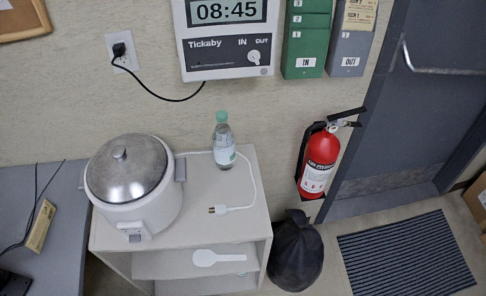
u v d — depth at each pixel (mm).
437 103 1097
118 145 612
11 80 581
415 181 1636
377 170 1432
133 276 916
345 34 620
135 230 624
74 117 727
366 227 1493
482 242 1361
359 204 1590
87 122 751
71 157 846
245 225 741
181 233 719
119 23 557
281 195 1222
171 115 792
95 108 721
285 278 1152
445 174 1557
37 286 554
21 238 637
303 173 977
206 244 704
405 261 1333
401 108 1088
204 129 854
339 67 694
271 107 829
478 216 1445
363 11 586
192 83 722
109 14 534
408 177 1571
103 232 704
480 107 1172
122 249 677
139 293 1223
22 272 572
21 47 526
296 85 780
